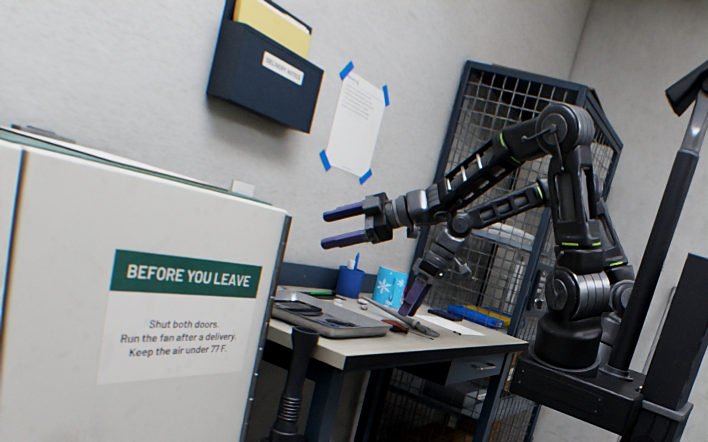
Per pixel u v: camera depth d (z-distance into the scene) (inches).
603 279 46.02
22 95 37.79
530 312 92.13
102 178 28.22
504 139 44.37
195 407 39.02
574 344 46.51
